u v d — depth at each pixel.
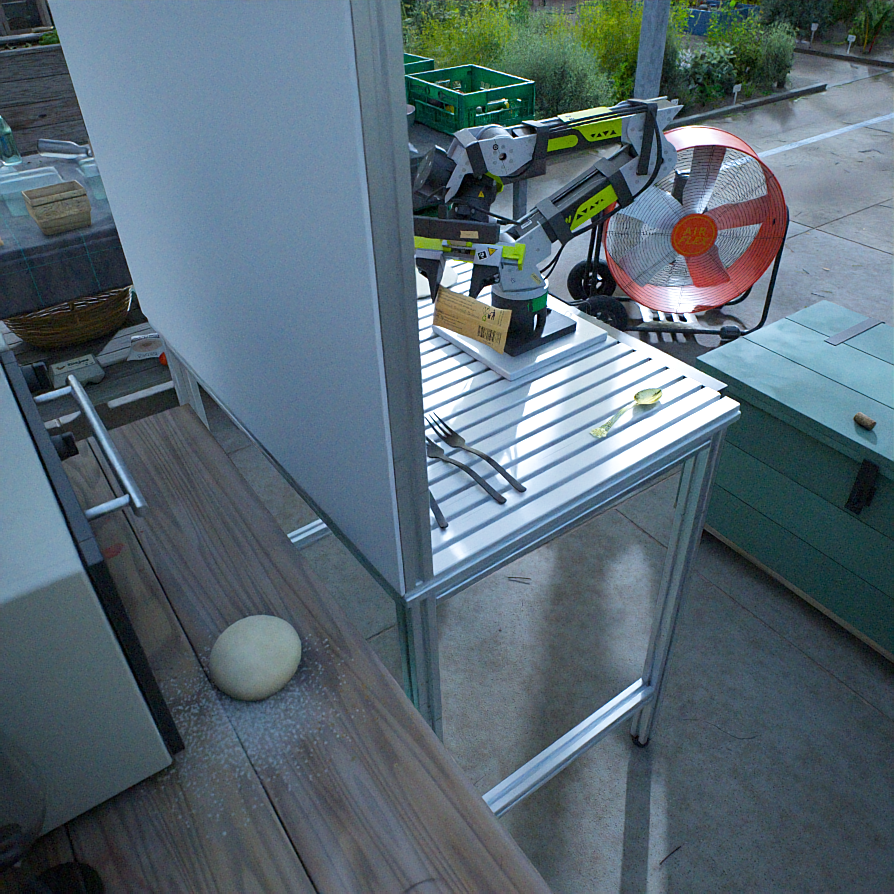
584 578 2.049
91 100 1.128
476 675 1.814
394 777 0.669
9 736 0.552
